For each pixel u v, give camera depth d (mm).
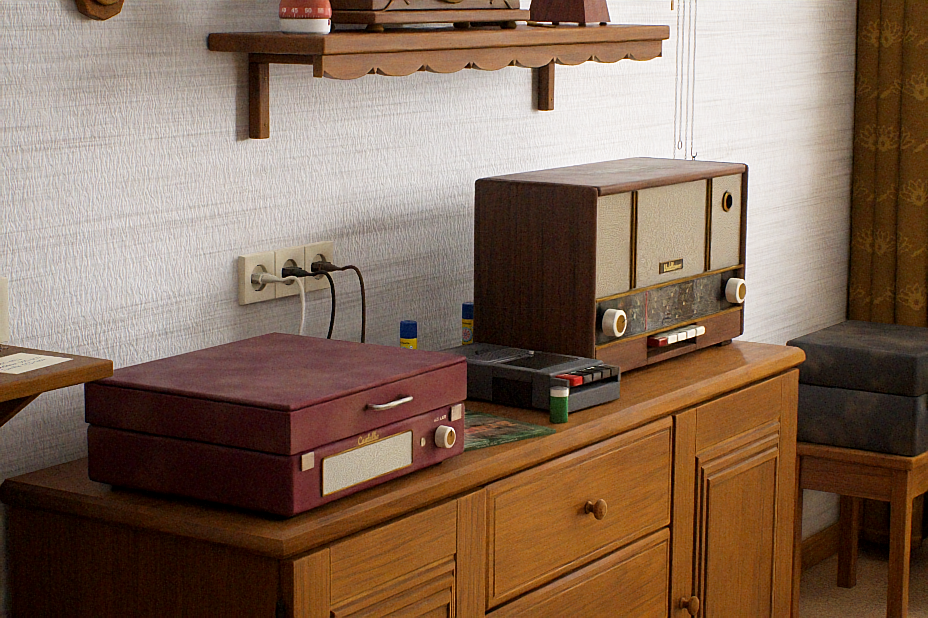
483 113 3405
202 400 2364
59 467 2585
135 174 2695
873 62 4692
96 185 2635
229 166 2858
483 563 2653
